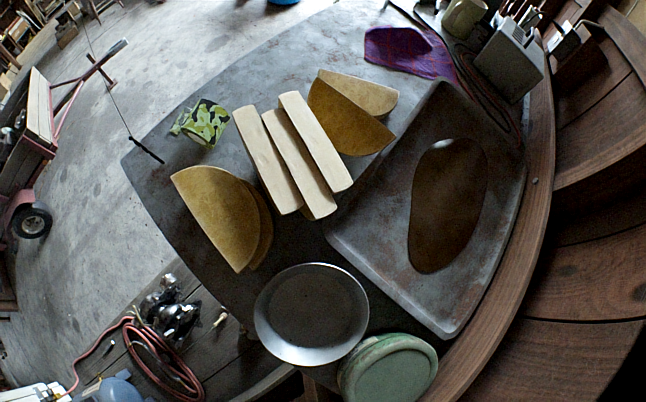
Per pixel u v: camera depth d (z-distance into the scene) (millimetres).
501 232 255
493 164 313
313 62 383
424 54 408
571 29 189
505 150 316
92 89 1507
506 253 230
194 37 1686
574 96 263
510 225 247
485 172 306
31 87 820
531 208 228
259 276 256
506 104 376
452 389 121
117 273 983
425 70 389
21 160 689
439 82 345
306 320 232
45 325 674
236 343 580
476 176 303
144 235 1088
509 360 126
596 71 162
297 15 1792
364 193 293
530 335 127
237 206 235
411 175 304
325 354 202
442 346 204
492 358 159
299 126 254
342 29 425
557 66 294
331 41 408
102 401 219
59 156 1252
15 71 1943
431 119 341
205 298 637
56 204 1100
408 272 253
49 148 893
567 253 152
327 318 233
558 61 285
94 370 417
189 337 574
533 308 159
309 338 223
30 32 2303
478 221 276
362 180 276
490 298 198
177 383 483
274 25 1728
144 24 1835
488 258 245
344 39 412
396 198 291
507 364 123
